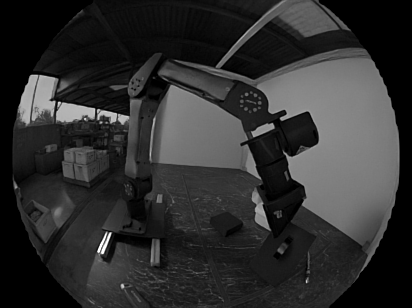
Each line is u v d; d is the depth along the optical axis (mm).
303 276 174
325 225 383
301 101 637
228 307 132
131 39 1266
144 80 237
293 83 679
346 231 276
